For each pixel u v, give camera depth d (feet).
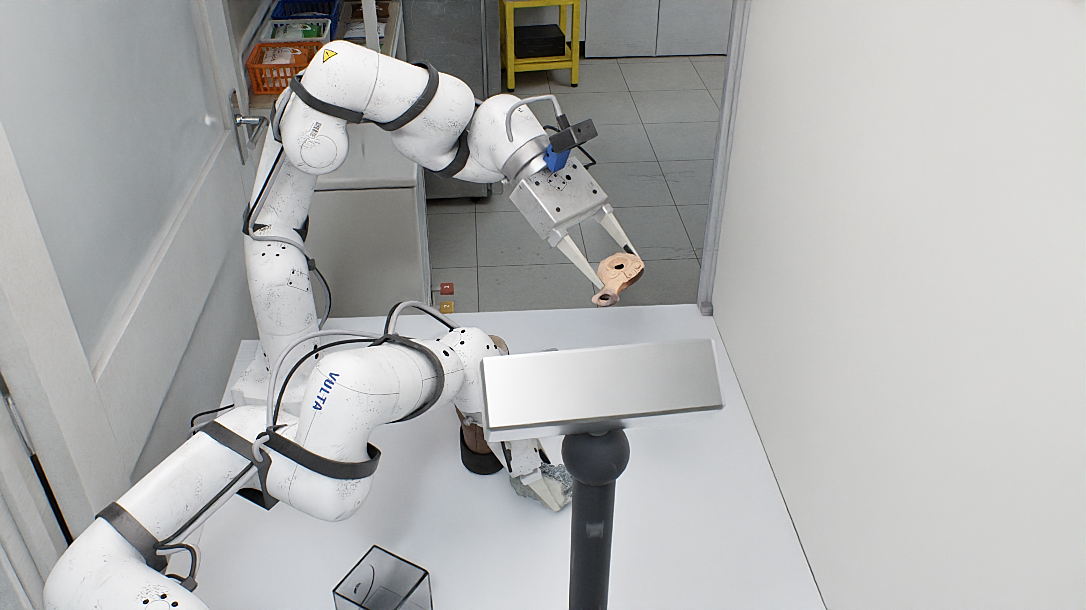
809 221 3.592
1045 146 2.073
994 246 2.296
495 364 1.109
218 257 5.560
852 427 3.244
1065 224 2.012
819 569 3.632
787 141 3.812
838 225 3.300
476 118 3.857
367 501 4.036
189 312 5.005
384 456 4.266
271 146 3.994
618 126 14.069
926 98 2.615
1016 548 2.251
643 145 13.508
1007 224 2.235
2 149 3.143
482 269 10.731
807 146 3.581
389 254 7.317
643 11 16.040
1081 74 1.940
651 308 5.248
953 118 2.470
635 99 14.947
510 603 3.595
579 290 10.367
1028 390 2.175
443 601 3.603
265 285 3.853
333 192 6.970
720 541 3.849
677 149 13.395
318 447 2.775
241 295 6.197
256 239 3.970
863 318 3.113
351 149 7.341
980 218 2.356
